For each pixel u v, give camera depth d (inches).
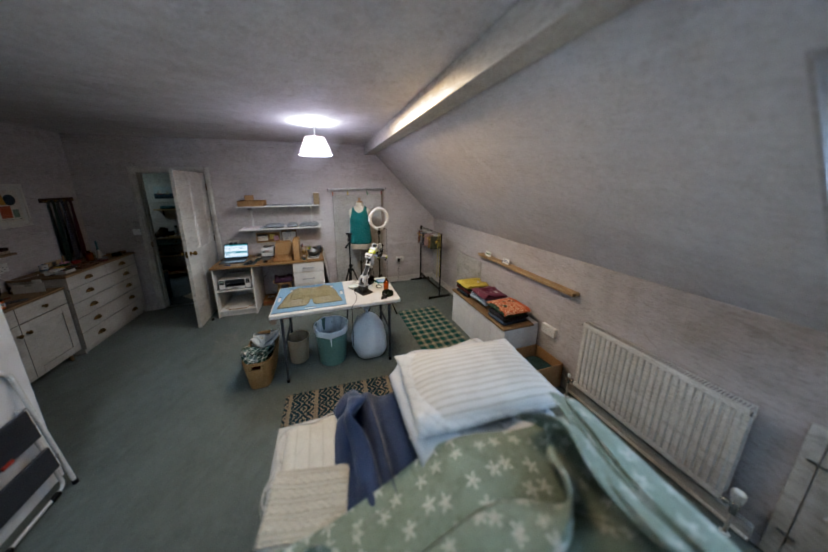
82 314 107.82
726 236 41.44
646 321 65.67
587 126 44.05
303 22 39.97
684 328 58.70
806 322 42.99
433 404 42.19
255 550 32.88
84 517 55.43
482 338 109.05
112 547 50.80
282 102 78.64
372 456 41.30
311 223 155.04
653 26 28.83
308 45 46.57
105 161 128.68
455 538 27.74
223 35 43.31
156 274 144.83
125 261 132.79
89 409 82.23
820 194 29.64
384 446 43.03
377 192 171.96
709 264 47.90
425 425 39.35
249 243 155.77
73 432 74.58
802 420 44.59
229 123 104.94
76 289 105.97
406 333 123.08
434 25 40.92
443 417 40.48
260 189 151.36
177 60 51.86
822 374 42.49
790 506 46.08
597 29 32.68
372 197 168.31
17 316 85.51
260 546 33.07
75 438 72.80
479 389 44.45
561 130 48.52
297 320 135.48
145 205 138.50
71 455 68.21
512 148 62.92
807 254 35.23
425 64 54.24
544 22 31.58
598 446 31.71
